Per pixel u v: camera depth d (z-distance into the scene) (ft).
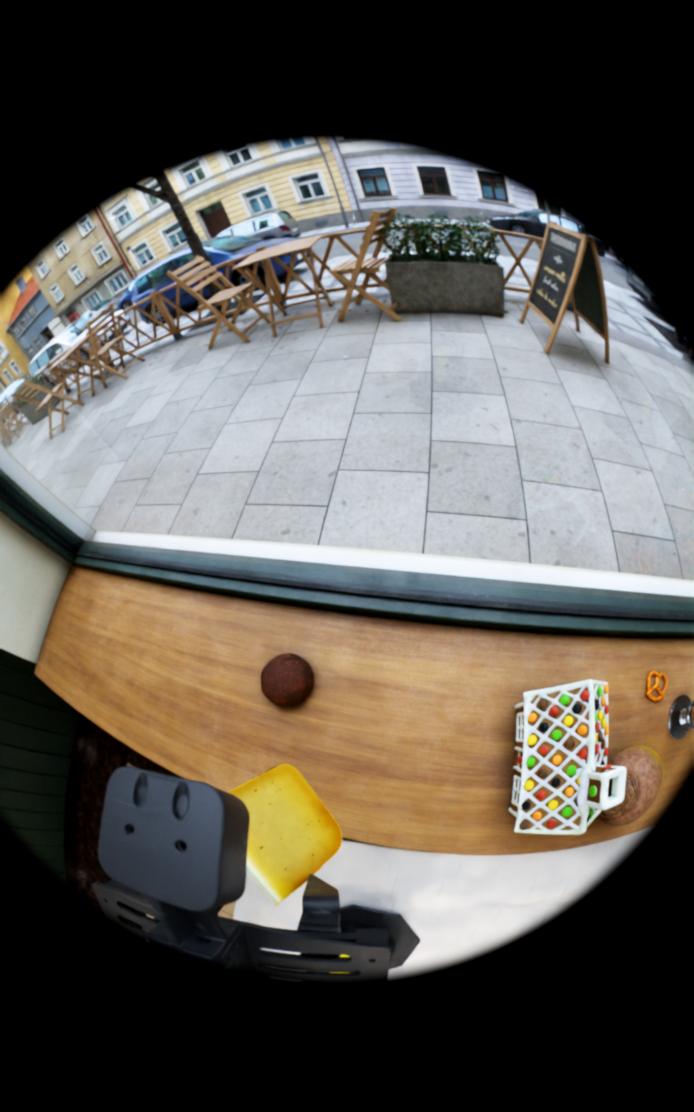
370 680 1.552
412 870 1.193
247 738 1.544
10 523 1.903
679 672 1.021
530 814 0.865
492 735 1.278
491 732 1.286
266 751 1.493
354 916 1.072
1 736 2.248
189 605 2.012
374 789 1.297
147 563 2.138
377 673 1.559
